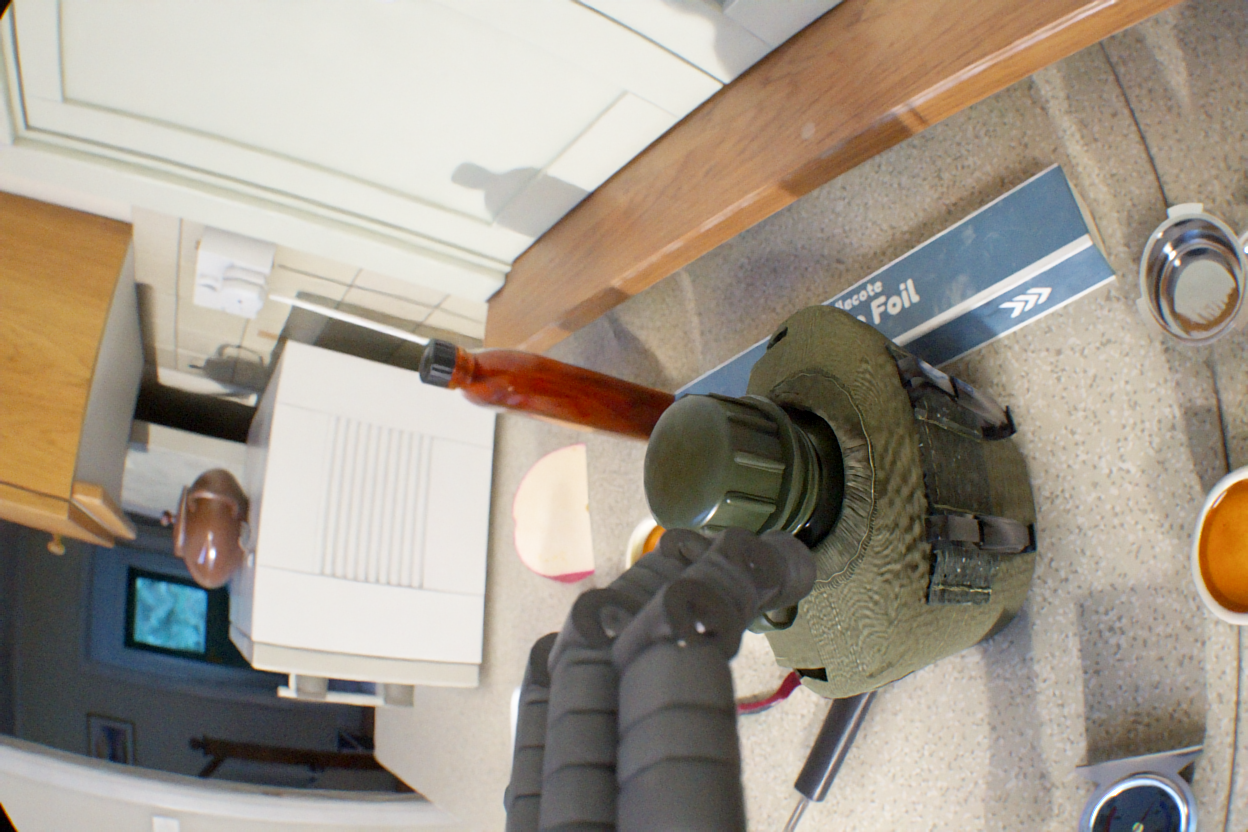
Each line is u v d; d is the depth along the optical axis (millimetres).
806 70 411
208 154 523
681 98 493
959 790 307
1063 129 323
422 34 433
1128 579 261
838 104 383
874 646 220
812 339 265
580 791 85
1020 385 334
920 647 227
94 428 613
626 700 87
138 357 896
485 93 498
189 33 389
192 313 814
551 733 98
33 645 2901
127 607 5313
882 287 369
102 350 590
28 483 484
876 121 358
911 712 347
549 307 644
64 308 539
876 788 351
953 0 315
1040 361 326
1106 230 298
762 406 231
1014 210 302
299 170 564
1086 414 298
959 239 330
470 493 809
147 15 359
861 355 251
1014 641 307
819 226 482
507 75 480
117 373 719
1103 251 289
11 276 496
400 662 708
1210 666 212
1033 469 319
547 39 436
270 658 620
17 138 419
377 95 491
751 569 108
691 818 67
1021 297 310
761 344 443
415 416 788
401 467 763
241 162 541
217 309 733
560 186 607
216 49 413
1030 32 272
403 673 707
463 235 684
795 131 411
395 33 429
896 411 240
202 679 5464
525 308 689
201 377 1061
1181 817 187
